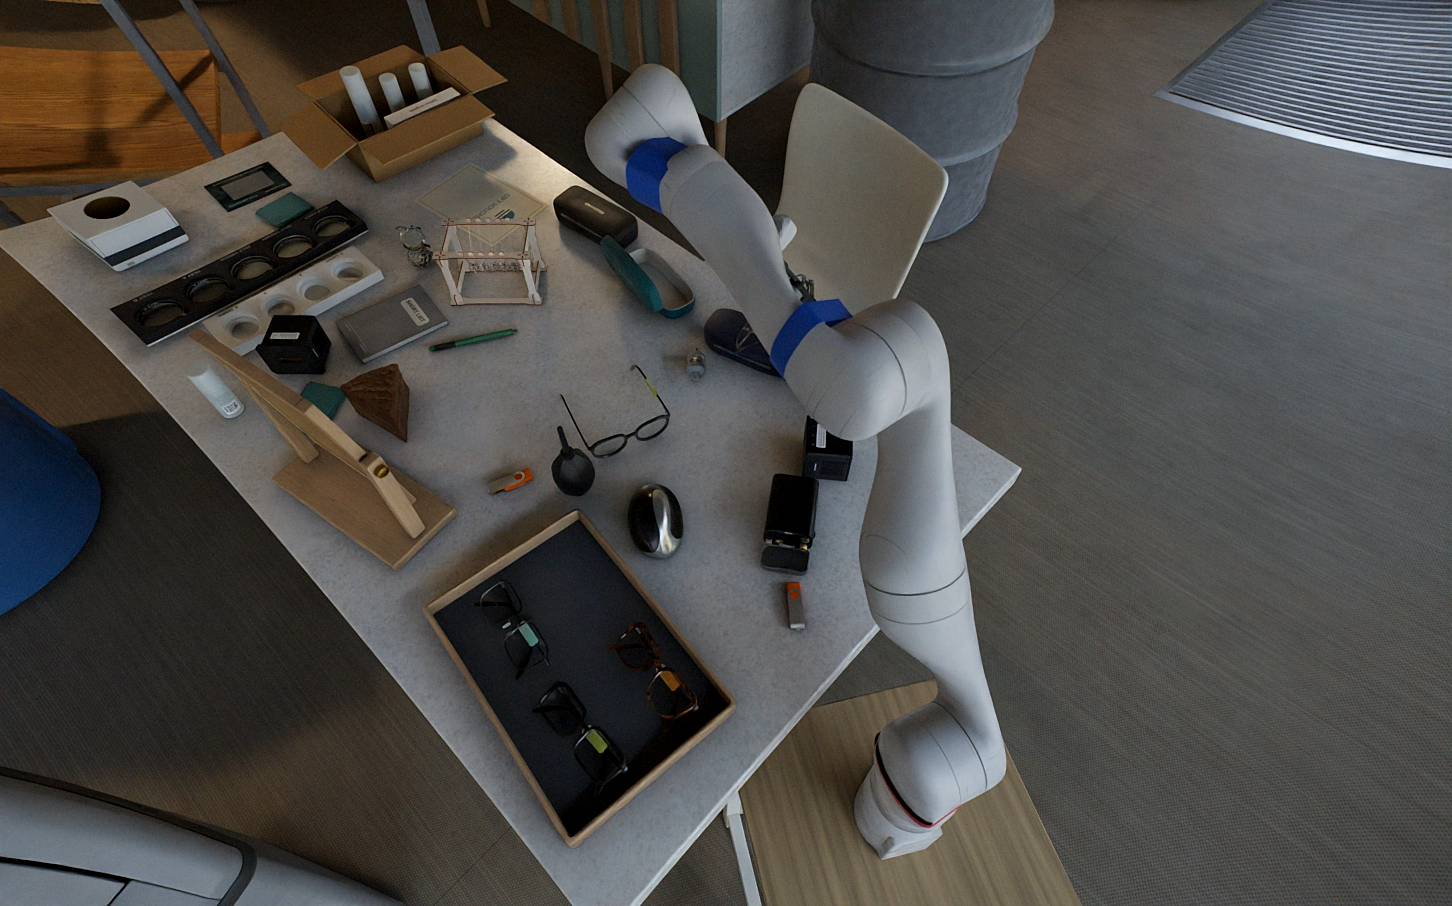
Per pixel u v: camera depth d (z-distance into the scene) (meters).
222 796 1.635
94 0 1.754
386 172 1.539
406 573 1.067
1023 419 2.125
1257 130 2.776
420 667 0.993
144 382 1.264
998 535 1.928
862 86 2.178
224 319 1.313
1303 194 2.588
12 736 1.728
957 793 0.769
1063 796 1.600
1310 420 2.105
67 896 0.891
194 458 2.103
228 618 1.847
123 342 1.311
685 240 2.563
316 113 1.526
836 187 1.715
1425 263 2.395
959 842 1.028
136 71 2.224
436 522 1.090
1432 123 2.712
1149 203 2.601
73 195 2.288
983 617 1.810
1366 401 2.135
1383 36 2.975
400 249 1.435
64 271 1.401
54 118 2.096
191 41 3.205
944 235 2.531
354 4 3.392
